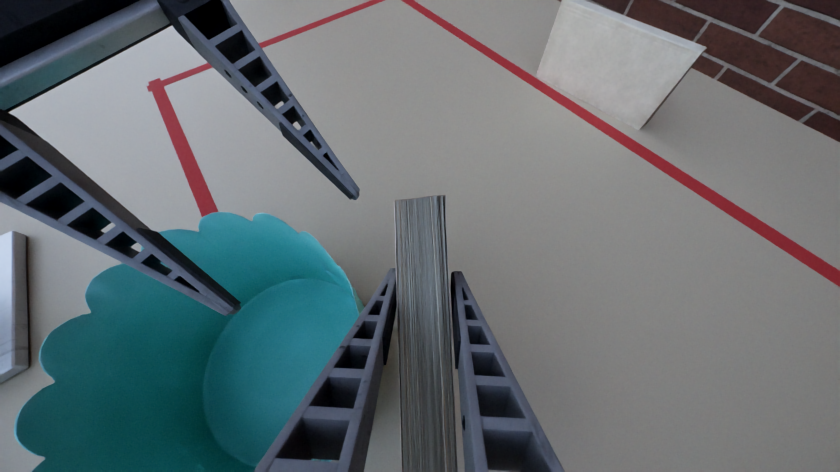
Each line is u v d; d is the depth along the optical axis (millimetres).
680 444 237
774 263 306
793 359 263
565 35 400
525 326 286
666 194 352
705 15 715
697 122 406
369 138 416
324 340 282
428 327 119
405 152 400
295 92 471
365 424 76
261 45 540
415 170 384
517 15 556
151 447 203
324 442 76
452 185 370
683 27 759
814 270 301
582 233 331
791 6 606
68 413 173
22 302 311
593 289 300
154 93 484
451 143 405
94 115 463
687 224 332
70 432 170
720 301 290
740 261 309
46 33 106
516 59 491
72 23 109
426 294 120
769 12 633
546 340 279
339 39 540
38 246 351
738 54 704
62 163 108
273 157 405
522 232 335
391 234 340
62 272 333
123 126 448
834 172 358
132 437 197
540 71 458
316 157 134
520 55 496
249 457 243
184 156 412
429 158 393
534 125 416
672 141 392
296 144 136
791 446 234
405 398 116
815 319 279
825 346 267
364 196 368
